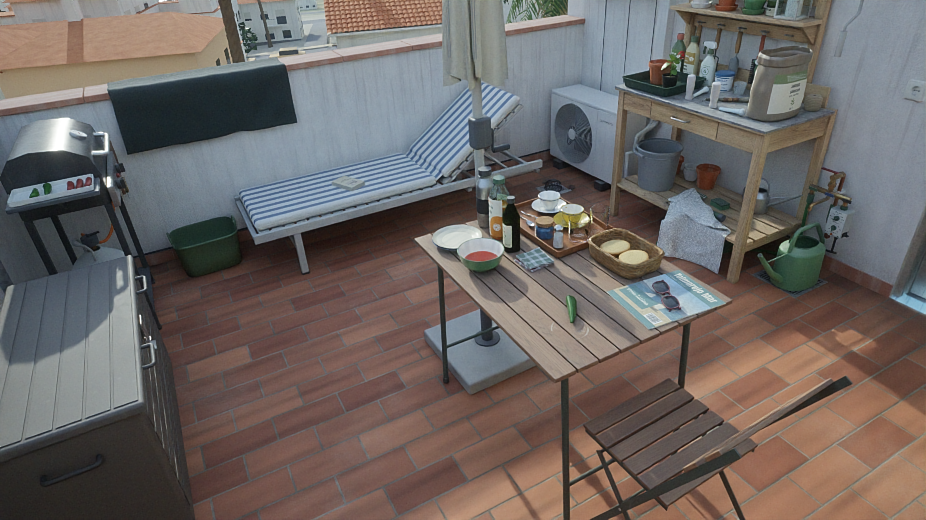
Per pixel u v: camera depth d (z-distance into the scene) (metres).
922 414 2.275
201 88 3.267
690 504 1.989
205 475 2.196
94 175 2.560
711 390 2.441
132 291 2.220
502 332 2.741
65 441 1.641
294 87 3.543
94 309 2.120
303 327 2.961
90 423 1.644
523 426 2.324
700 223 3.183
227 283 3.359
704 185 3.545
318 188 3.536
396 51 3.732
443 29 1.982
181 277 3.442
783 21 2.798
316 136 3.739
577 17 4.360
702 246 3.213
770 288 3.047
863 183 2.885
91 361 1.865
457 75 2.040
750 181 2.818
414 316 2.993
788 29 2.951
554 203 2.281
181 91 3.218
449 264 2.021
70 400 1.714
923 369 2.485
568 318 1.724
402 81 3.859
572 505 2.008
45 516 1.709
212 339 2.913
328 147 3.809
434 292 3.173
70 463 1.676
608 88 4.314
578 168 4.361
